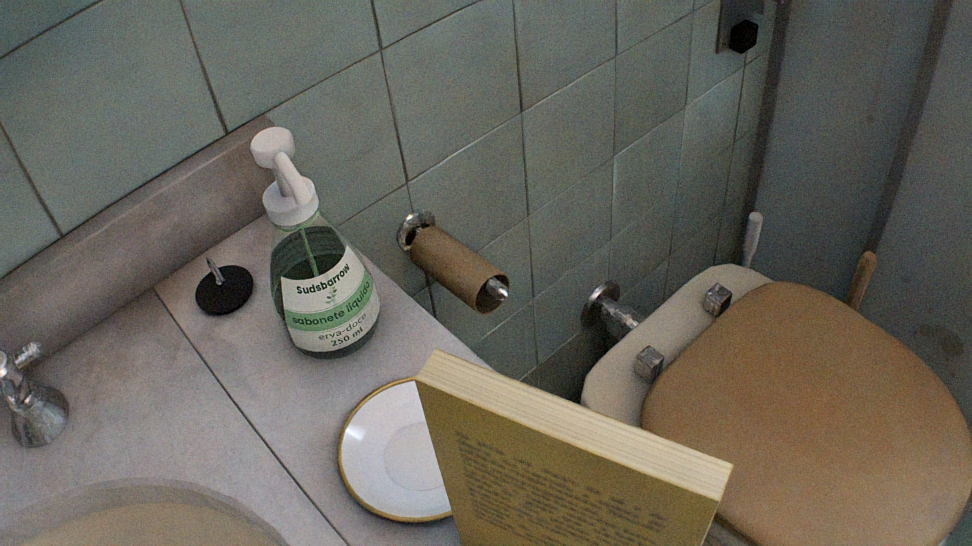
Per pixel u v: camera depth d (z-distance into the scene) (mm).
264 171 604
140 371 528
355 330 504
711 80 1063
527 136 847
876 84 1023
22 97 449
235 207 603
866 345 952
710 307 1068
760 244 1422
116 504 483
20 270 504
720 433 892
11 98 443
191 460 475
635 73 924
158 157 553
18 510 451
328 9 588
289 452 475
